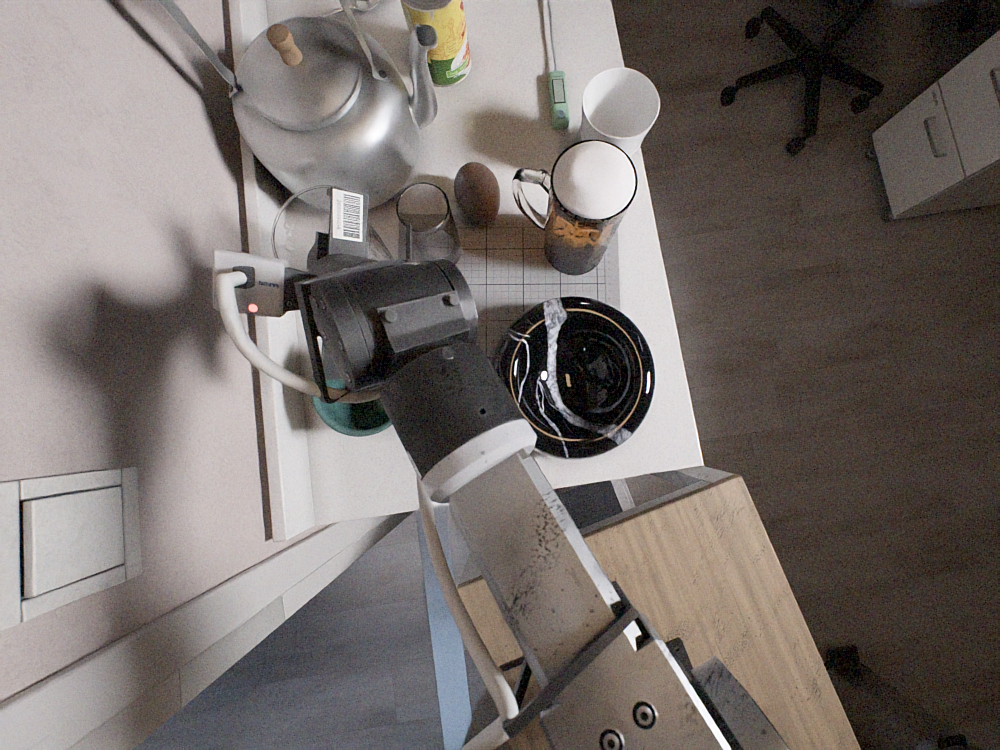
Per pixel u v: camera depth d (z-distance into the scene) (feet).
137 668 0.878
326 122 1.314
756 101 4.911
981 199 4.340
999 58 3.384
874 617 4.259
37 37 0.905
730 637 1.556
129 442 0.975
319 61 1.279
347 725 4.152
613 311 1.428
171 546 1.044
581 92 1.777
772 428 4.478
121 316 1.003
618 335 1.421
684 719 0.436
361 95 1.348
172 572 1.035
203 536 1.148
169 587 1.021
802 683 1.538
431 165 1.740
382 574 4.314
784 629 1.559
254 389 1.470
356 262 0.752
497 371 1.420
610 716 0.445
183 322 1.193
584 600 0.485
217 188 1.435
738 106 4.904
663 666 0.454
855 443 4.458
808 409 4.500
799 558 4.326
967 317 4.612
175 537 1.059
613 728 0.440
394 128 1.424
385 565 4.324
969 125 3.660
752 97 4.917
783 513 4.377
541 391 1.526
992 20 5.027
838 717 1.524
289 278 0.789
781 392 4.522
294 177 1.417
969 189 4.024
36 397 0.800
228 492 1.268
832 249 4.704
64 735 0.733
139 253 1.081
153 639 0.922
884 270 4.675
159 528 1.018
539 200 1.722
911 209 4.330
